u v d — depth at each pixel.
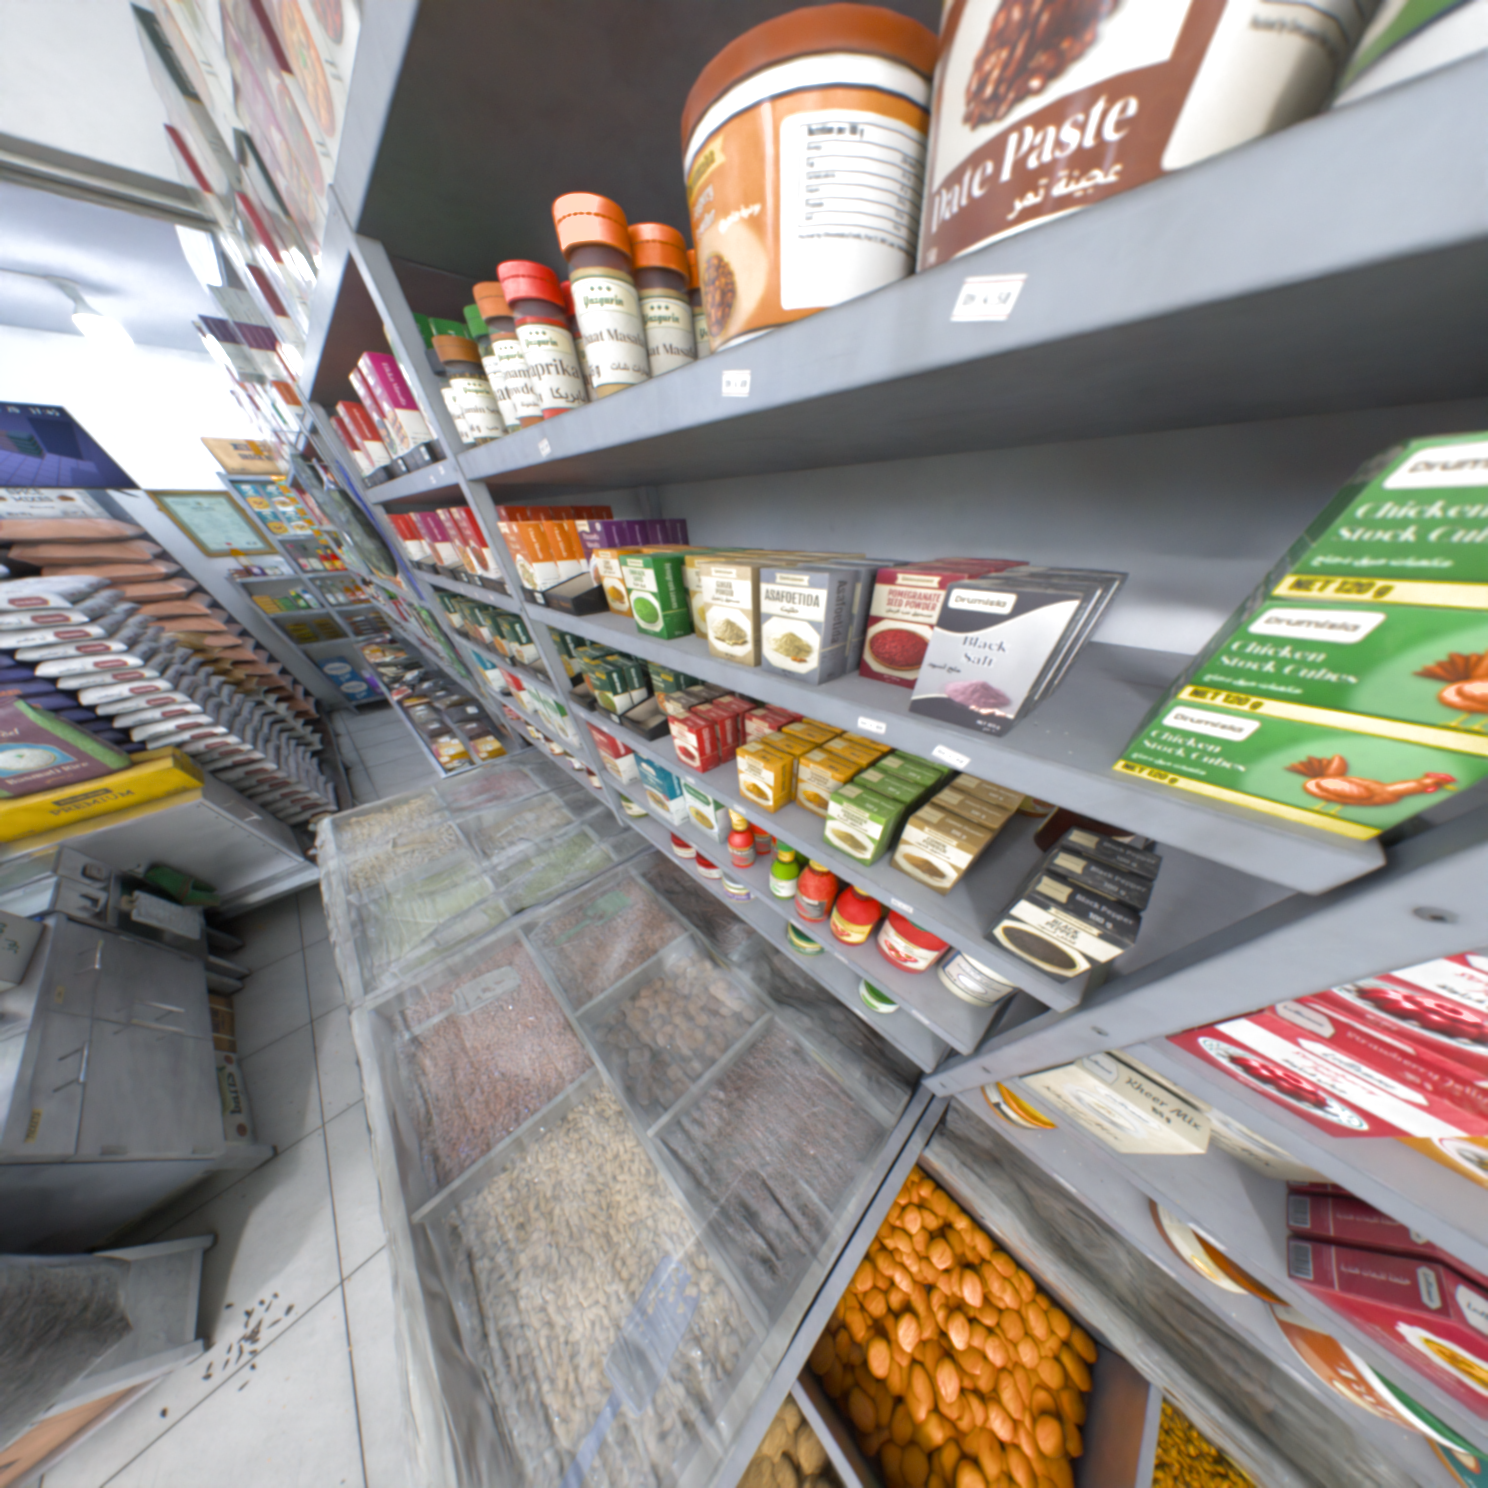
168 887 1.586
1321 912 0.171
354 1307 0.944
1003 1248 0.610
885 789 0.397
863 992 0.633
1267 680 0.155
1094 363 0.160
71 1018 1.009
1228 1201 0.356
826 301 0.200
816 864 0.512
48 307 2.049
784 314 0.205
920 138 0.172
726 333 0.223
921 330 0.158
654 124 0.300
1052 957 0.304
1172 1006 0.245
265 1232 1.047
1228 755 0.175
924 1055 0.589
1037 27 0.117
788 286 0.197
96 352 2.407
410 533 1.113
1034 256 0.131
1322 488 0.282
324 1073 1.348
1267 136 0.099
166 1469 0.785
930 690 0.253
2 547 2.523
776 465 0.464
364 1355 0.889
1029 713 0.262
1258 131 0.121
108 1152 0.858
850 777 0.431
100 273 1.789
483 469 0.498
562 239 0.258
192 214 0.808
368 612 3.804
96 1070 0.963
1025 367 0.162
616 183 0.351
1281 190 0.100
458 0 0.226
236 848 1.746
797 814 0.499
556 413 0.364
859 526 0.520
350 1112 1.257
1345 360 0.163
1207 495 0.318
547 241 0.422
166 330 2.315
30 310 2.073
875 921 0.518
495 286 0.329
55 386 2.381
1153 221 0.113
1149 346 0.144
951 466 0.420
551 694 0.889
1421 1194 0.215
